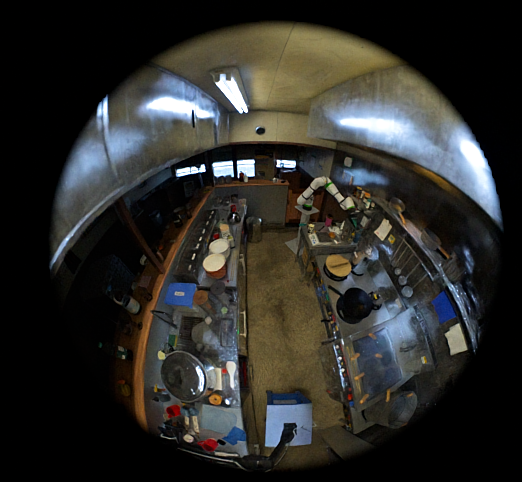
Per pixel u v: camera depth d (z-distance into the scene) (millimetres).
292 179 4081
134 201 2123
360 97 333
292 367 1230
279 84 552
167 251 1064
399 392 395
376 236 1372
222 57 183
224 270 1129
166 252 1054
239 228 1749
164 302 794
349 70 230
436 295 573
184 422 264
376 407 412
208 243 1418
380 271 1277
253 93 735
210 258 1172
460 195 328
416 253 827
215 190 2288
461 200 316
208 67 237
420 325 609
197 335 803
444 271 433
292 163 9169
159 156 384
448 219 480
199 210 1634
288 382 1089
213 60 190
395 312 982
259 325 1618
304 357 1321
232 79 363
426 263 714
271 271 2265
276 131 1697
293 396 840
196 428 254
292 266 2360
